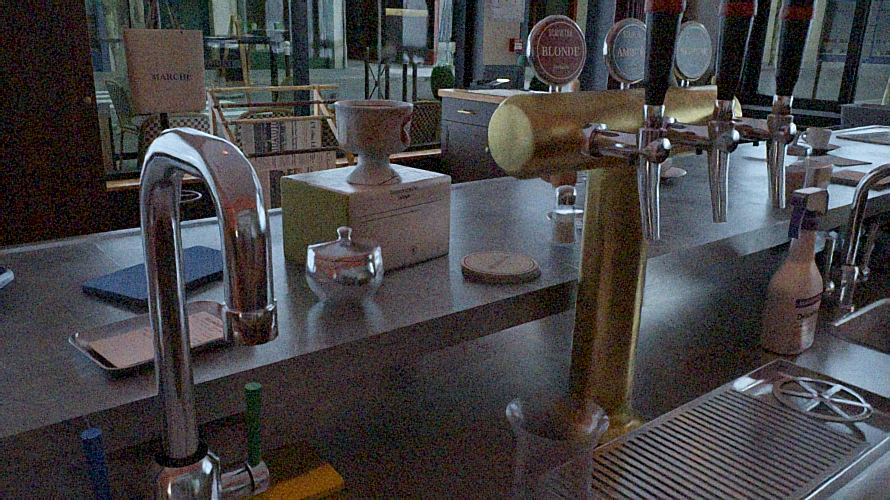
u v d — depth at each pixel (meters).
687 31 0.843
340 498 0.760
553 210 1.250
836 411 0.909
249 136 3.750
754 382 1.021
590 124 0.697
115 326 0.707
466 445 0.862
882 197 1.447
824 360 1.116
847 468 0.790
